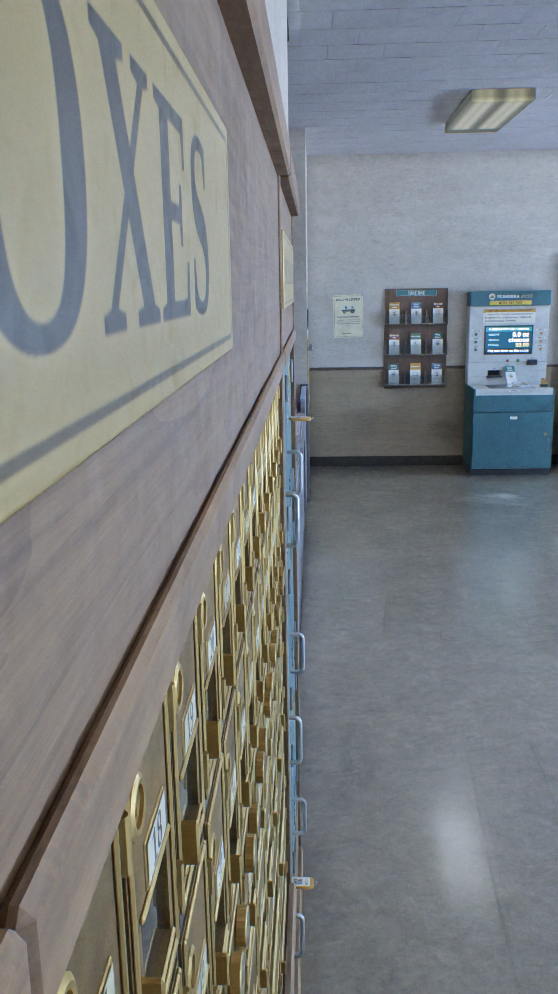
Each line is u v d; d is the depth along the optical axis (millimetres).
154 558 333
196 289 417
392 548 6316
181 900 415
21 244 168
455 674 4263
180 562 370
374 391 9040
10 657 176
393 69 5190
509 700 3988
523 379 8753
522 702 3966
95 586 244
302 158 7130
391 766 3459
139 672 269
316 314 8882
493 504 7515
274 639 1289
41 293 180
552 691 4067
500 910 2655
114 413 245
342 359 8977
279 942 1467
